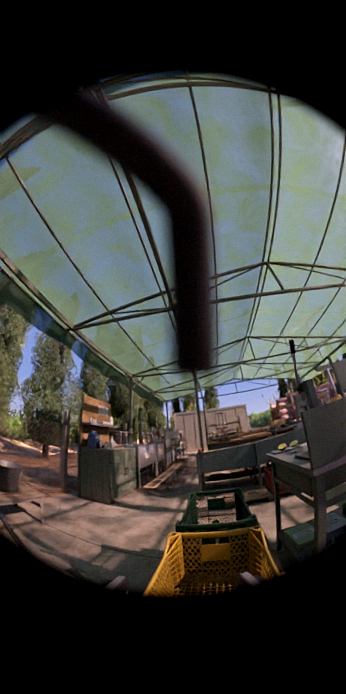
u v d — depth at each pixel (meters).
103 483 1.830
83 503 1.534
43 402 4.051
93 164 1.216
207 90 0.688
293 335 4.923
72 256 2.048
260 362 7.019
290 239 2.434
